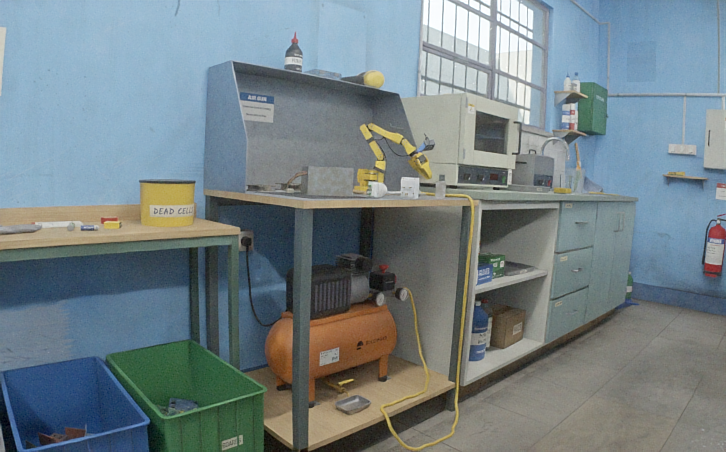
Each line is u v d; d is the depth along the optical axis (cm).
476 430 175.9
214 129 158.5
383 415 160.1
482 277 204.6
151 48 145.3
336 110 202.9
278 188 187.8
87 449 95.3
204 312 172.5
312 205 127.0
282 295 196.9
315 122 196.0
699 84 346.0
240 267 181.4
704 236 353.1
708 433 166.1
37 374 125.6
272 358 159.4
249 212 181.2
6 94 116.0
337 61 201.0
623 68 390.5
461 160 192.5
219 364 147.8
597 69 405.4
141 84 145.1
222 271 176.1
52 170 129.1
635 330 304.7
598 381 221.9
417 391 179.8
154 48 146.1
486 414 189.0
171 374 158.3
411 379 190.7
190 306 166.6
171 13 147.9
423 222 205.2
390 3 218.0
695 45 344.2
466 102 188.6
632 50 382.8
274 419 151.9
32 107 122.1
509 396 206.0
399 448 162.0
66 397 132.3
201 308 171.5
